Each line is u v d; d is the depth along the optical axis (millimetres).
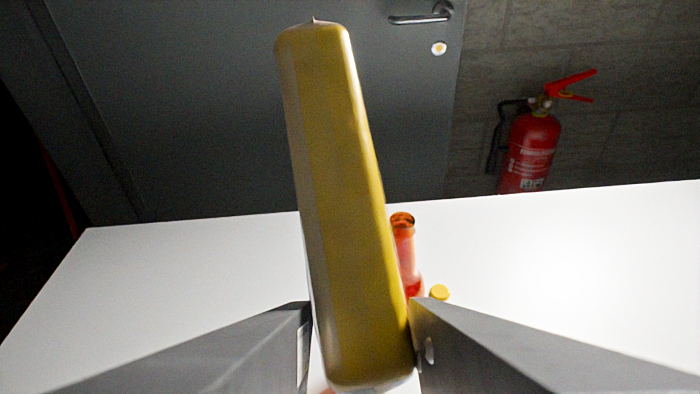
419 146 1125
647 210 708
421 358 107
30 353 530
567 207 726
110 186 1188
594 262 615
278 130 1052
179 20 862
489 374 52
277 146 1082
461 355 65
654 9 1069
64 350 531
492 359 50
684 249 628
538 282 588
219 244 688
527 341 56
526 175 1203
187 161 1086
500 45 1108
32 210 2086
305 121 123
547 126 1117
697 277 582
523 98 1194
